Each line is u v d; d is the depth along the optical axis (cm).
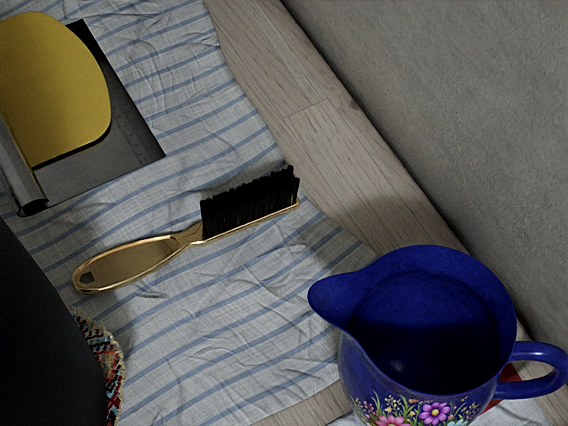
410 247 57.1
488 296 57.6
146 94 76.4
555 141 55.5
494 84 58.7
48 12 80.0
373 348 65.8
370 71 73.4
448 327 64.5
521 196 61.6
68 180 72.0
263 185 68.5
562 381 58.5
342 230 71.1
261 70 78.2
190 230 69.8
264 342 66.6
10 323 41.5
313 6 77.5
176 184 72.5
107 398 56.9
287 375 65.4
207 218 67.2
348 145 75.0
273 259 69.8
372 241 71.0
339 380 65.6
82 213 70.9
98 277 67.8
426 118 68.5
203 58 78.3
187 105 76.0
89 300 67.5
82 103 75.1
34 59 77.1
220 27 80.2
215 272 69.1
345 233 71.0
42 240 69.7
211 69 77.8
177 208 71.5
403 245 70.9
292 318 67.6
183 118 75.4
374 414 57.1
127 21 80.0
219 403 64.3
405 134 72.6
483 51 58.1
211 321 67.2
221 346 66.3
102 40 78.9
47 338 45.3
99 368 55.9
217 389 64.7
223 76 77.5
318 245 70.4
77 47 77.9
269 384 65.1
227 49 79.1
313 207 72.0
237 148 74.2
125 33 79.3
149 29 79.6
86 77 76.4
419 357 66.3
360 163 74.3
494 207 65.4
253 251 70.0
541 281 64.1
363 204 72.5
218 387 64.8
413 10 63.5
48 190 71.5
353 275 55.8
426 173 72.5
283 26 80.6
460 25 59.2
